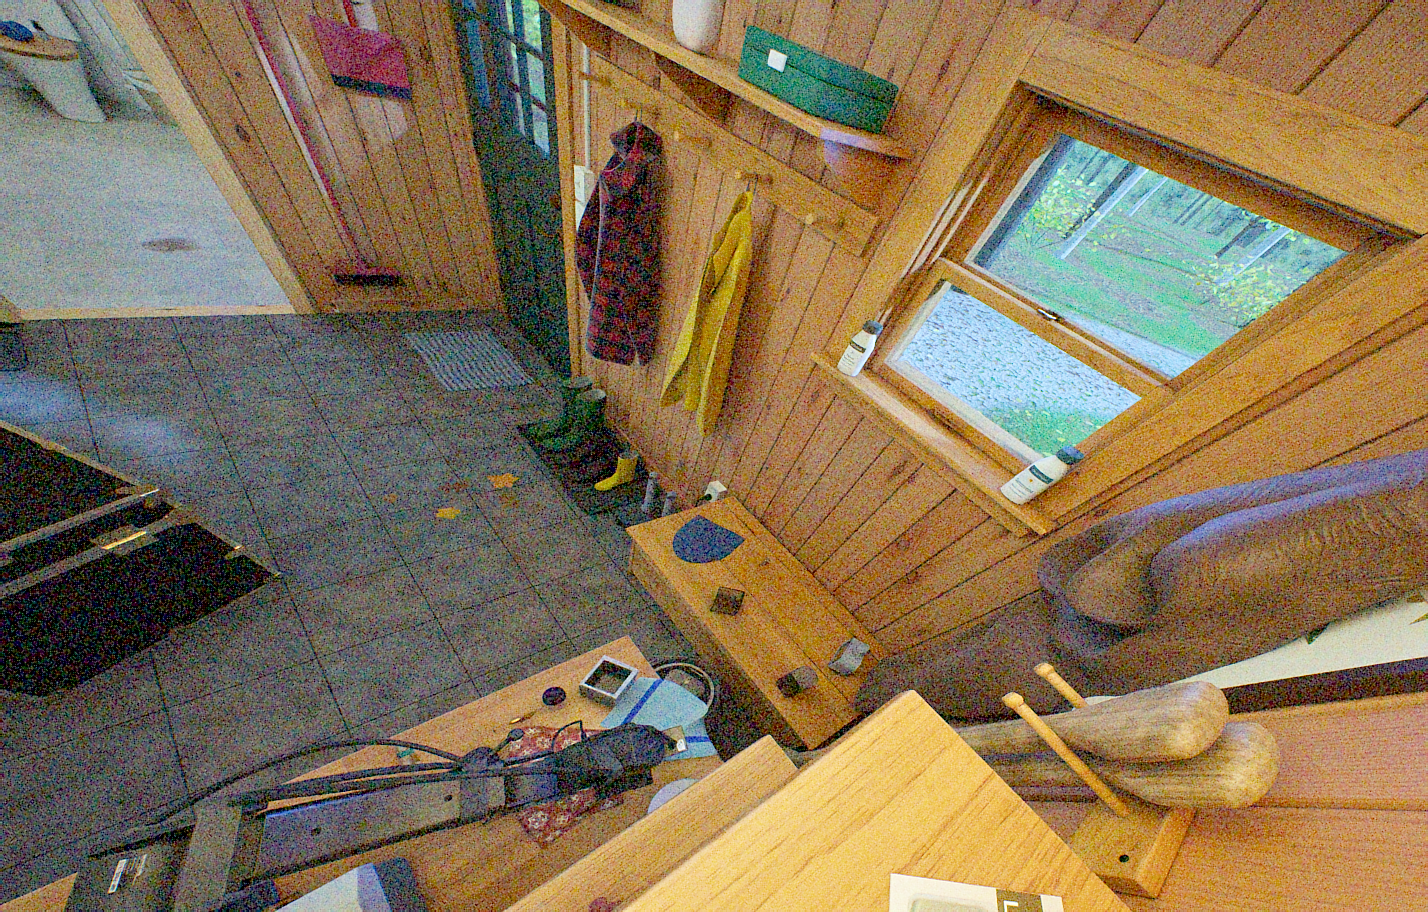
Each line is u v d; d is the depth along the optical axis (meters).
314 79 1.827
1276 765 0.283
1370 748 0.298
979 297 0.921
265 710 1.347
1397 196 0.508
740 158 1.103
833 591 1.681
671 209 1.386
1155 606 0.562
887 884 0.220
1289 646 0.445
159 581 1.267
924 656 1.102
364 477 1.927
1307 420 0.643
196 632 1.424
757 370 1.432
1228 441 0.712
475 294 2.831
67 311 2.064
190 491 1.697
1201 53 0.569
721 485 1.905
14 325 1.946
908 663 1.140
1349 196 0.529
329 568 1.653
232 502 1.712
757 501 1.773
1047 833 0.256
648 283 1.550
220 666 1.385
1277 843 0.273
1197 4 0.555
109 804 1.147
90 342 1.994
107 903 0.334
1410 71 0.480
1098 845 0.329
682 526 1.680
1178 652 0.488
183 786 1.202
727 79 0.790
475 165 2.216
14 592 1.028
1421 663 0.317
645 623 1.842
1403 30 0.473
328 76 1.839
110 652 1.277
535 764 0.517
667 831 0.449
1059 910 0.232
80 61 2.924
